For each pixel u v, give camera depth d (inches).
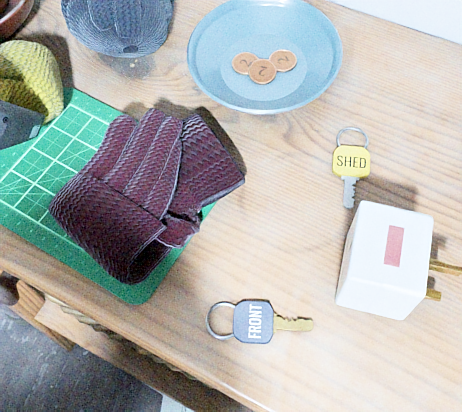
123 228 15.22
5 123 14.40
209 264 16.27
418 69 19.25
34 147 18.29
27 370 46.53
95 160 16.23
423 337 15.04
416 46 19.72
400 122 18.27
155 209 15.57
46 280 16.28
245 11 19.91
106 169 16.08
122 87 19.48
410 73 19.18
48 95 17.28
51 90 17.22
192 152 16.78
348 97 18.84
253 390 14.60
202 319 15.53
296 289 15.81
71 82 19.69
